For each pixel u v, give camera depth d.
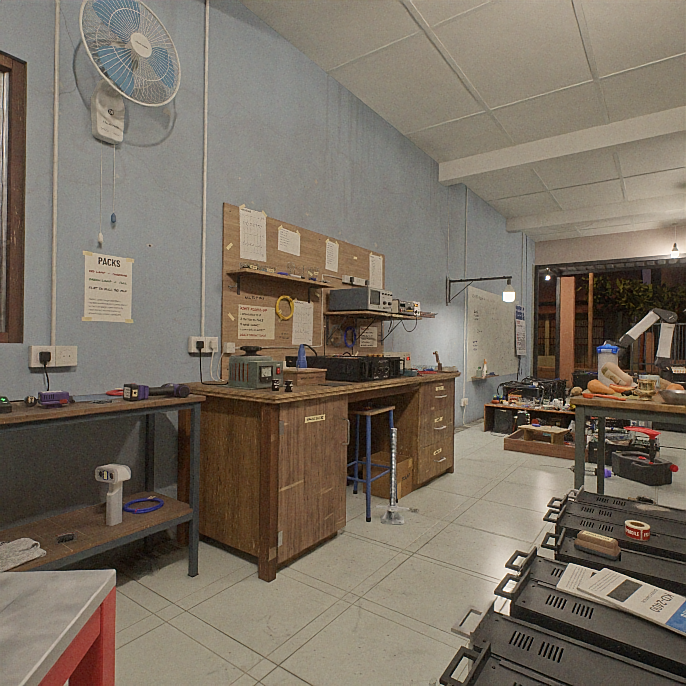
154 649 1.554
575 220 6.780
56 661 0.347
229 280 2.682
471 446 4.705
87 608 0.391
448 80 3.534
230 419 2.216
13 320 1.830
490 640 0.898
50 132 1.910
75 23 1.985
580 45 3.099
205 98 2.529
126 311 2.189
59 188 1.942
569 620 0.967
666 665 0.855
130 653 1.533
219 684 1.400
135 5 1.930
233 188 2.722
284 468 2.054
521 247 8.182
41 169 1.885
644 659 0.876
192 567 2.030
